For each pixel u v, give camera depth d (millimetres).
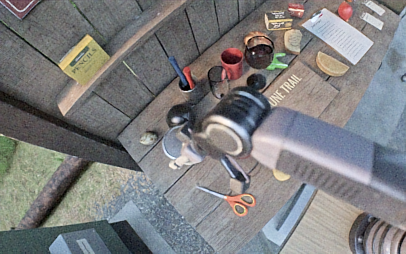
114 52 438
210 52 782
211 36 767
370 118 1337
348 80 630
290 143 147
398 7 705
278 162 166
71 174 1569
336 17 722
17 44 286
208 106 707
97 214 1554
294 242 573
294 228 600
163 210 1463
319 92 623
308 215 591
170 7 452
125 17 447
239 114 171
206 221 588
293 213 1056
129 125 750
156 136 691
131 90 657
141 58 591
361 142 134
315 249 549
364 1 728
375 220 464
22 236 584
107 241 1045
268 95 656
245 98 182
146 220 1457
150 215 1469
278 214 1160
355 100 603
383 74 1414
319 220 577
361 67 634
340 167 127
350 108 599
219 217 584
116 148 749
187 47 714
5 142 1598
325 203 590
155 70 678
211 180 625
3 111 310
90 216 1561
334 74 631
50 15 304
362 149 130
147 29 440
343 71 615
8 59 288
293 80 655
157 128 720
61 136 491
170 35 610
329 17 728
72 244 678
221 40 792
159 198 1499
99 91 553
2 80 301
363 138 137
